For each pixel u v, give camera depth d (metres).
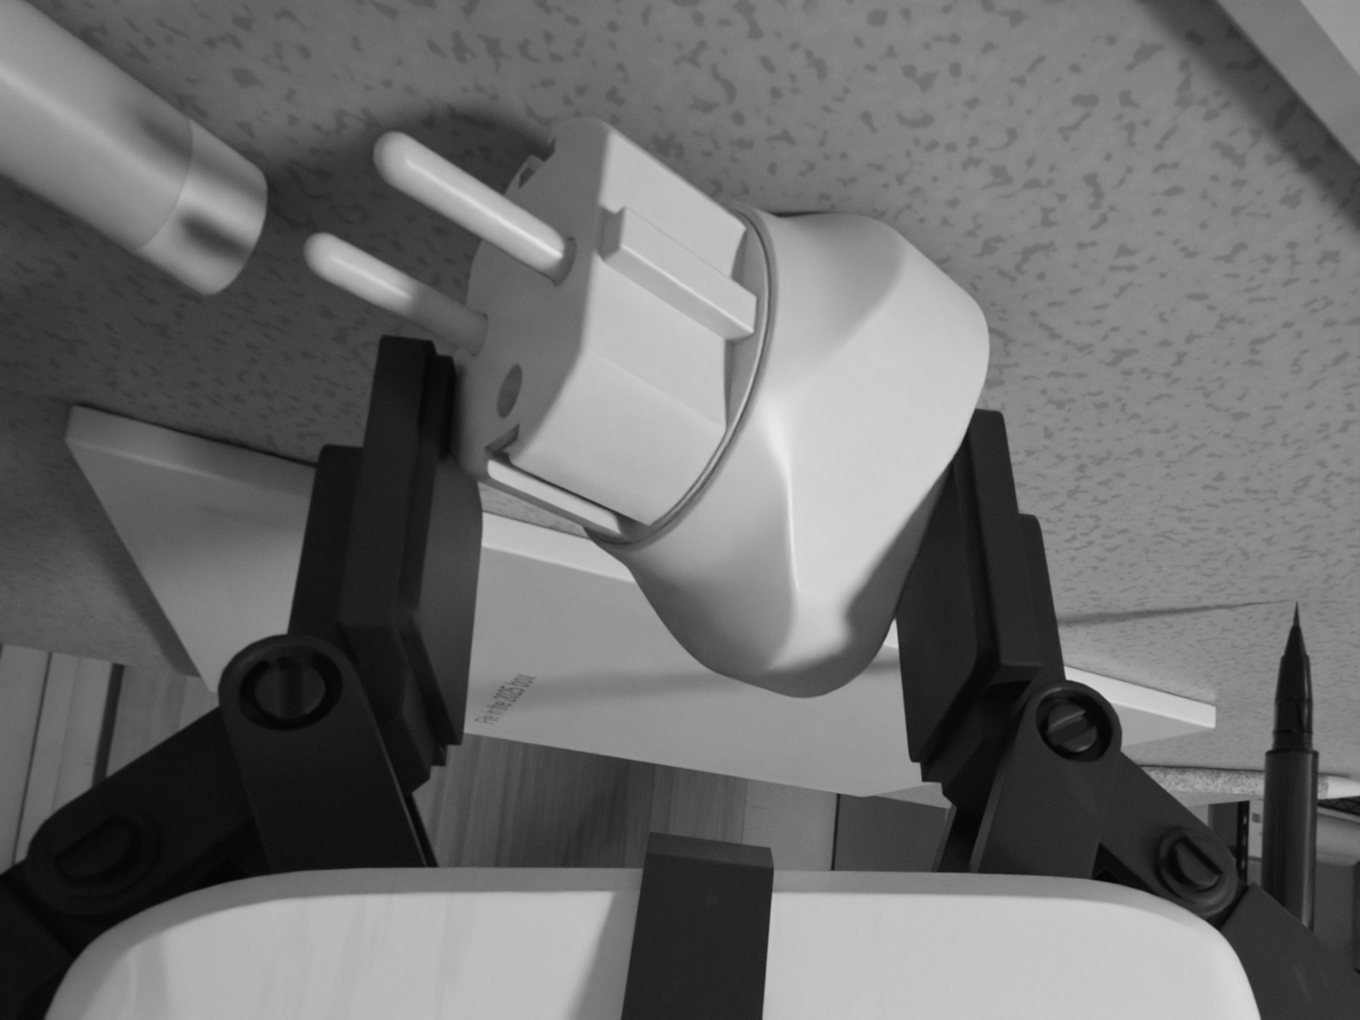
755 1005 0.074
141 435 0.178
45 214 0.125
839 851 2.093
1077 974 0.083
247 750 0.089
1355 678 0.273
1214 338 0.132
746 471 0.104
